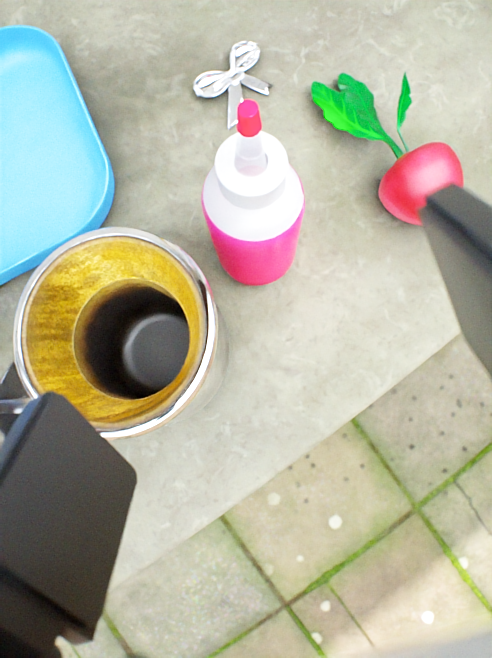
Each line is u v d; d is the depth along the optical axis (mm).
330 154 284
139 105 295
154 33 304
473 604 1017
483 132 282
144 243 169
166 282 188
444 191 67
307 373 264
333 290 271
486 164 278
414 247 272
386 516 1059
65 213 284
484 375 1095
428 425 1085
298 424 260
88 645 1043
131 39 304
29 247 282
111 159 290
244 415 263
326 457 1087
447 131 283
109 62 302
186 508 256
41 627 67
